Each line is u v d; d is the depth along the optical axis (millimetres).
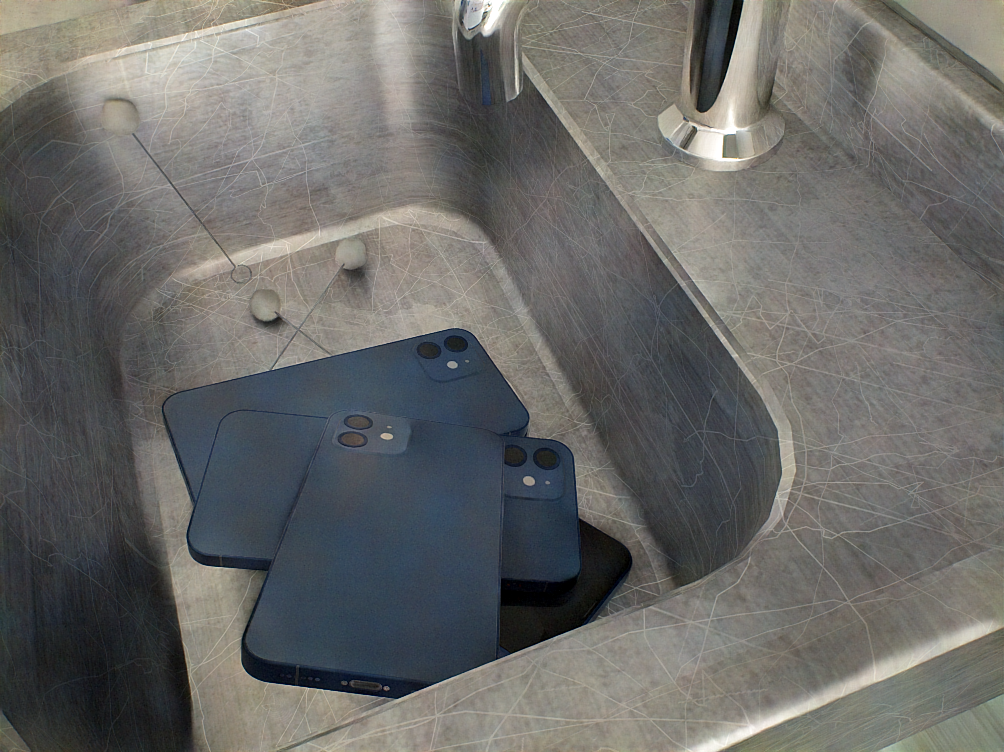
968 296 290
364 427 363
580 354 408
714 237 313
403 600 277
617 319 360
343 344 454
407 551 298
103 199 441
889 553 236
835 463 254
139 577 360
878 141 320
